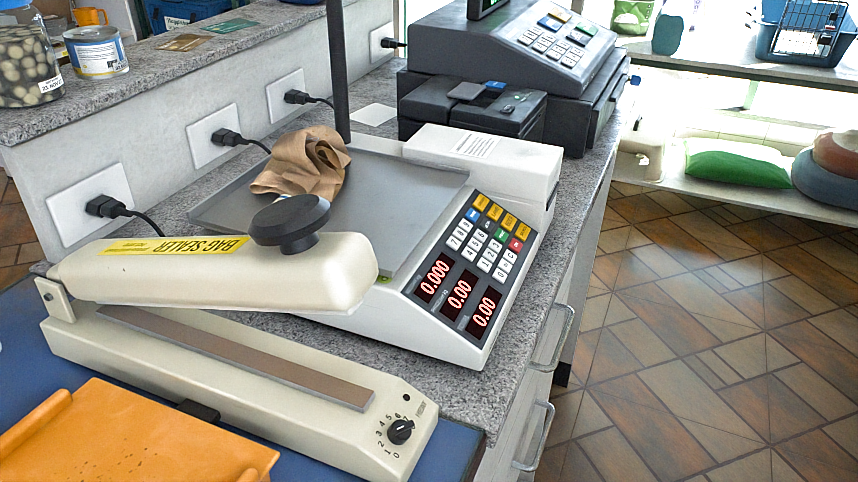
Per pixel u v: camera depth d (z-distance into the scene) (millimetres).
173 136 905
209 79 945
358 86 1341
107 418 534
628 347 1992
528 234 774
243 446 512
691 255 2436
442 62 1074
